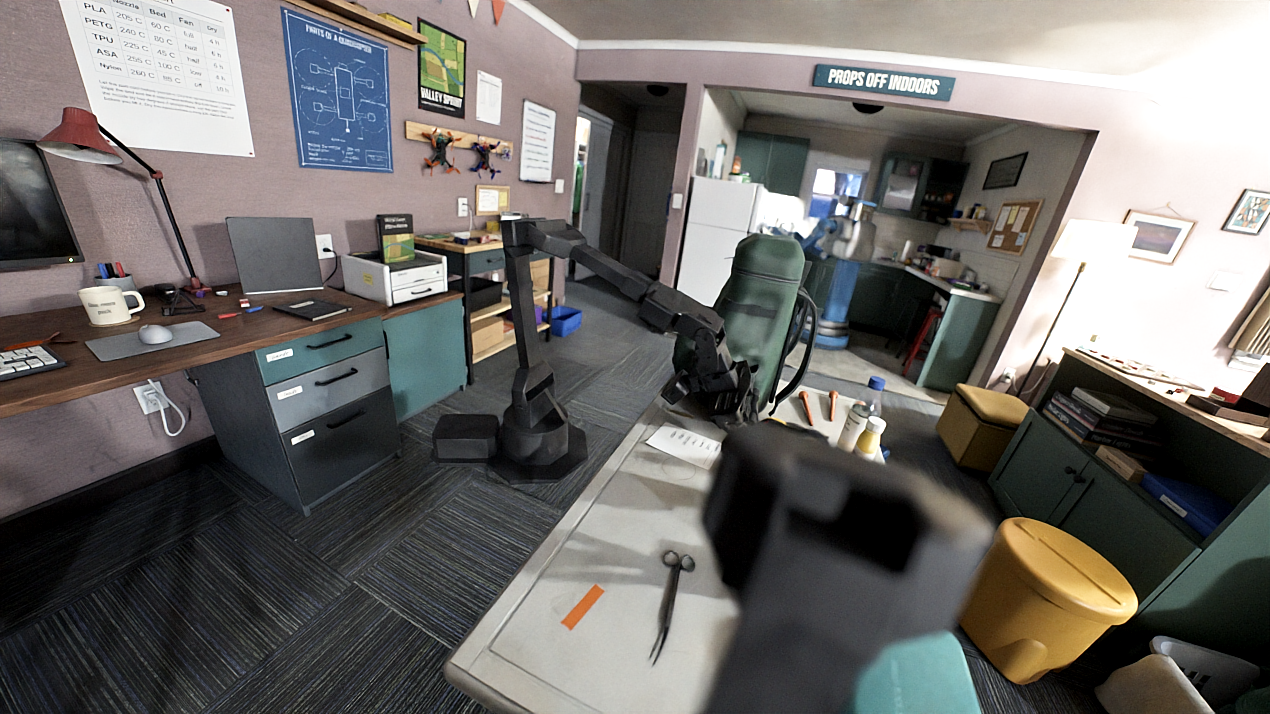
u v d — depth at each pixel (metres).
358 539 1.190
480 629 0.412
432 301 1.783
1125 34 1.553
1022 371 2.597
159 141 1.053
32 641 0.739
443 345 1.926
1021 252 2.617
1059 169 2.366
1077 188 2.175
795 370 3.155
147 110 1.010
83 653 0.744
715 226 3.117
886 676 0.356
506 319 2.924
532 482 0.653
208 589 0.939
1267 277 1.945
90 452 1.047
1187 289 2.107
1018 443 1.704
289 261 1.304
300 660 0.840
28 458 0.928
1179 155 1.944
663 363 2.950
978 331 2.880
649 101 4.816
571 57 2.971
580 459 0.722
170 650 0.793
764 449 0.136
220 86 1.154
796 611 0.112
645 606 0.472
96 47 0.887
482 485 1.535
